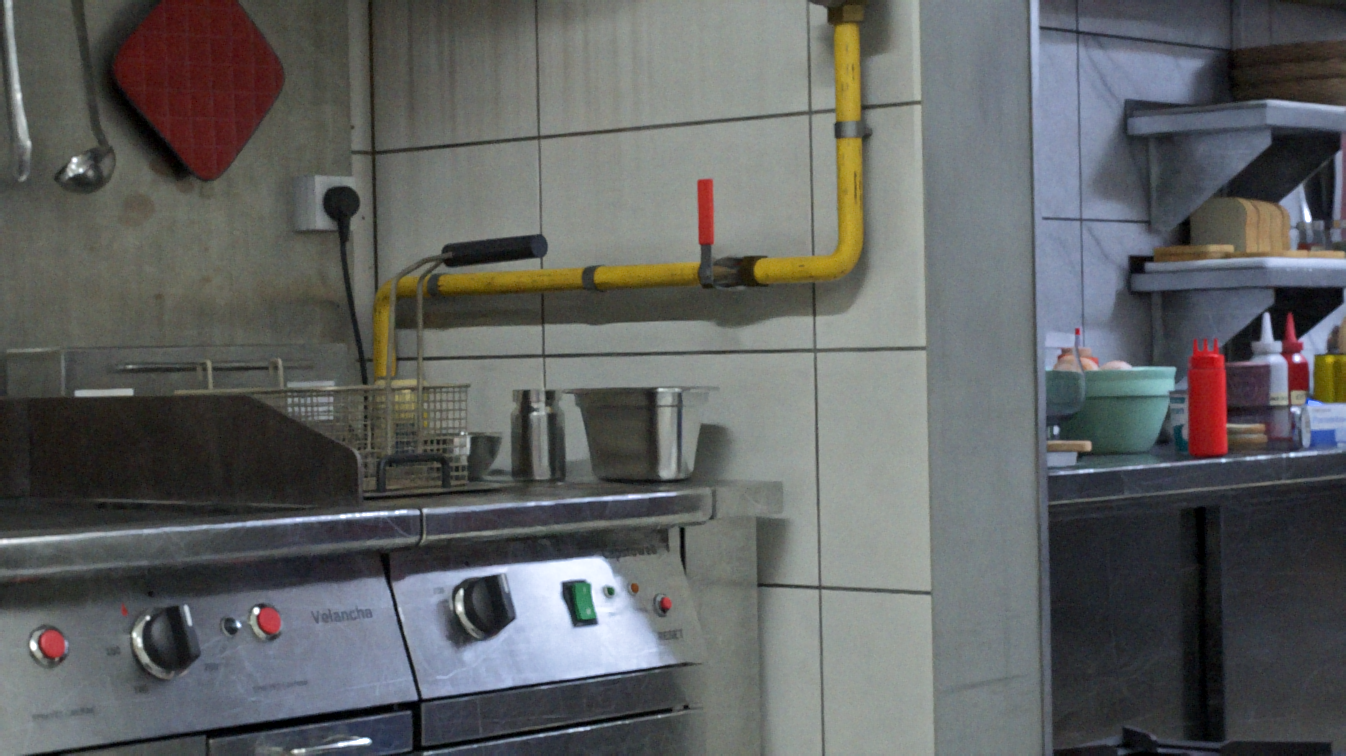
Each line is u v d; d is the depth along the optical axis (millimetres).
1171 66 4819
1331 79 4766
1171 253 4689
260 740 2503
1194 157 4719
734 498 2958
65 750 2373
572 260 3271
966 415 2984
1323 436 4147
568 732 2786
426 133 3426
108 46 3190
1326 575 4101
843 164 2944
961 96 2982
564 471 3147
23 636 2356
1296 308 4859
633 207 3206
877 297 2980
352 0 3466
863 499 2999
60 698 2360
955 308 2971
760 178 3082
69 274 3149
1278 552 4003
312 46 3410
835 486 3024
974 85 2999
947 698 2956
